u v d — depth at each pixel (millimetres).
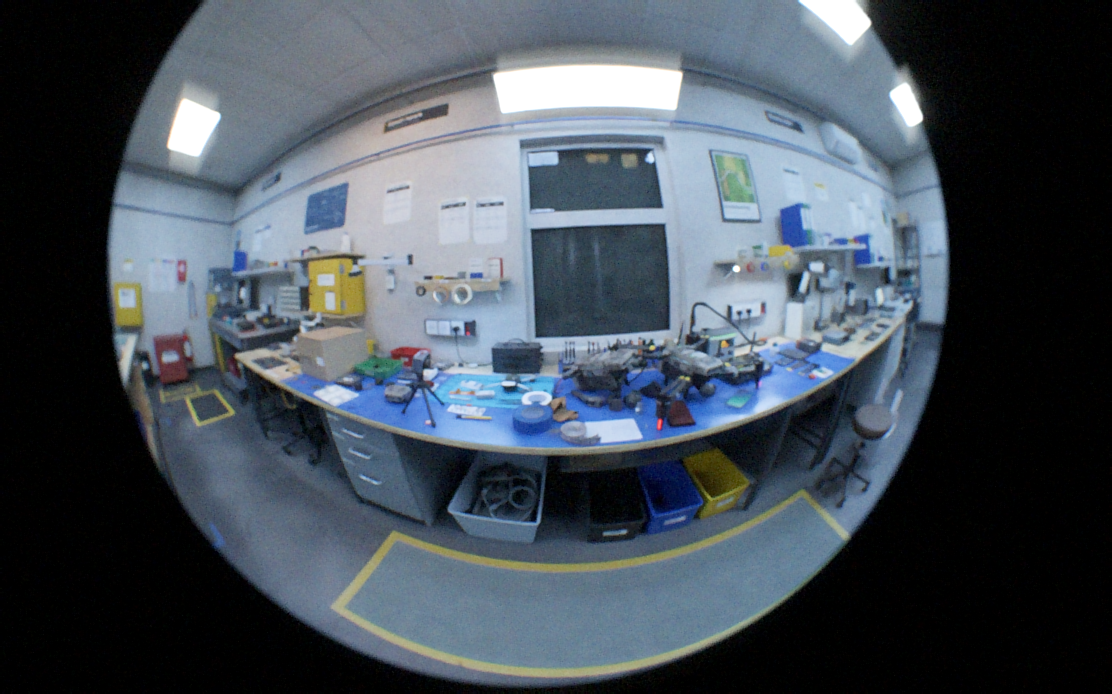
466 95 1572
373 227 1628
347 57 1055
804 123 1157
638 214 1465
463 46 1258
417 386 814
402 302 1573
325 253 1442
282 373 934
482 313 1496
